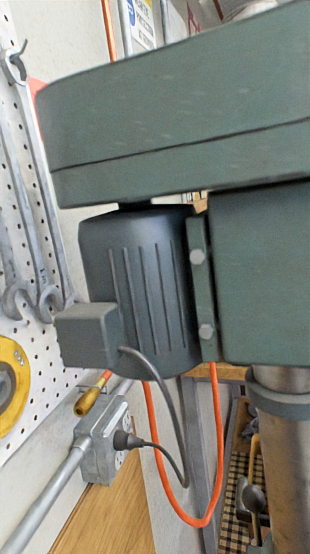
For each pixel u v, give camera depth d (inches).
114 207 31.25
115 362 13.59
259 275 12.29
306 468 14.93
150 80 10.83
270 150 10.25
